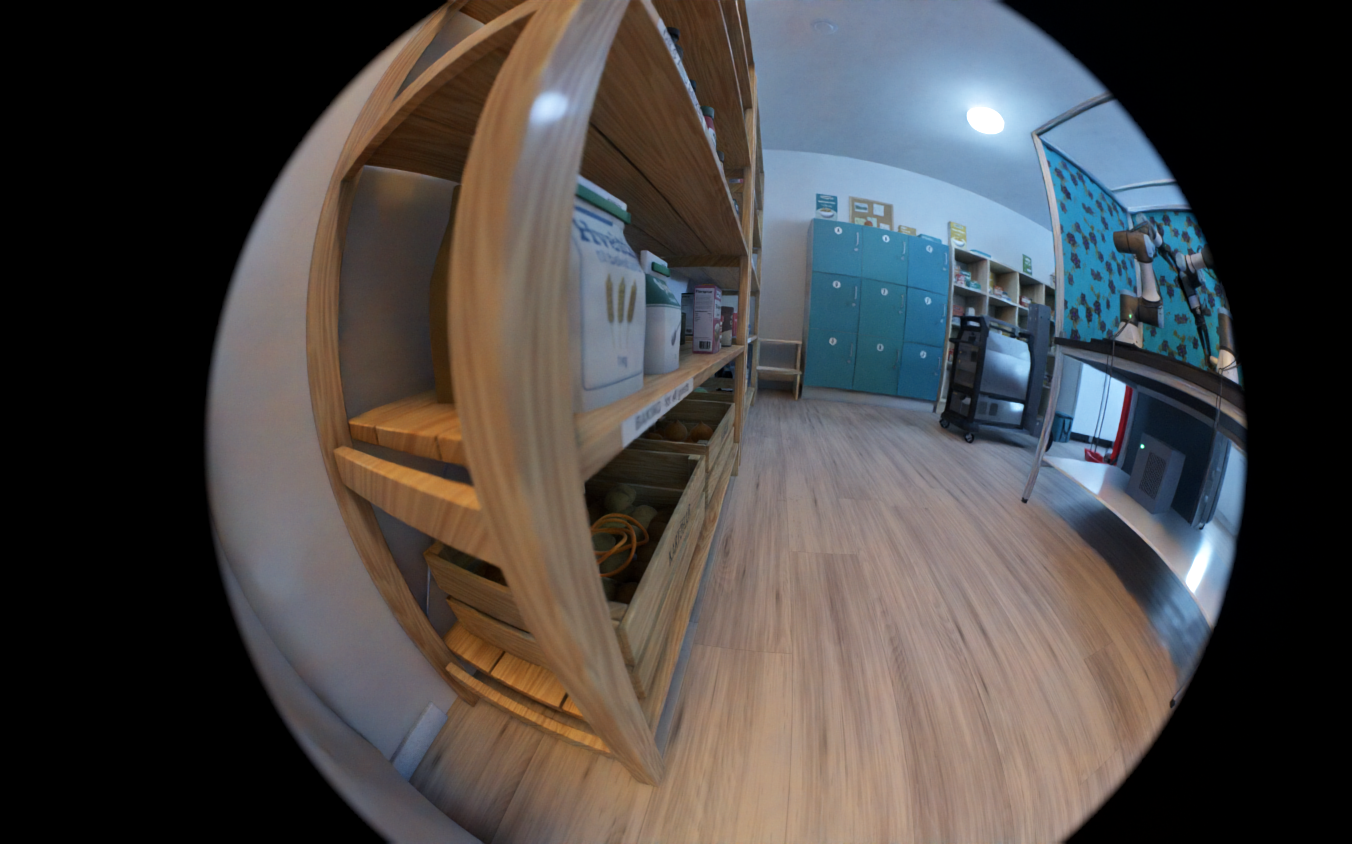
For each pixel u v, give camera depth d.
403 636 0.253
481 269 0.077
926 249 2.101
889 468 1.404
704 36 0.249
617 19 0.052
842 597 0.680
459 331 0.086
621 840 0.177
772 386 3.143
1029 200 1.598
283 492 0.094
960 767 0.236
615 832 0.189
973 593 0.631
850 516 1.019
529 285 0.093
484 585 0.279
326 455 0.152
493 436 0.097
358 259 0.159
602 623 0.170
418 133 0.105
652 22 0.081
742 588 0.715
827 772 0.299
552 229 0.096
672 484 0.770
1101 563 0.566
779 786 0.285
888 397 2.647
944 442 1.823
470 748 0.238
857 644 0.547
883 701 0.412
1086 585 0.511
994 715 0.305
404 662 0.236
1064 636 0.394
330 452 0.158
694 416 1.161
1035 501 1.056
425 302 0.300
